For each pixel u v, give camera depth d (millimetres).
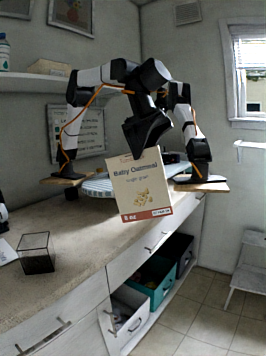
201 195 1192
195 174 647
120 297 1093
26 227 615
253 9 763
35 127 817
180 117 732
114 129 1272
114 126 1268
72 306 390
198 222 1438
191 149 639
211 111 1205
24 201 819
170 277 1142
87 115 1053
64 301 369
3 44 483
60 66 684
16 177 774
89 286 434
